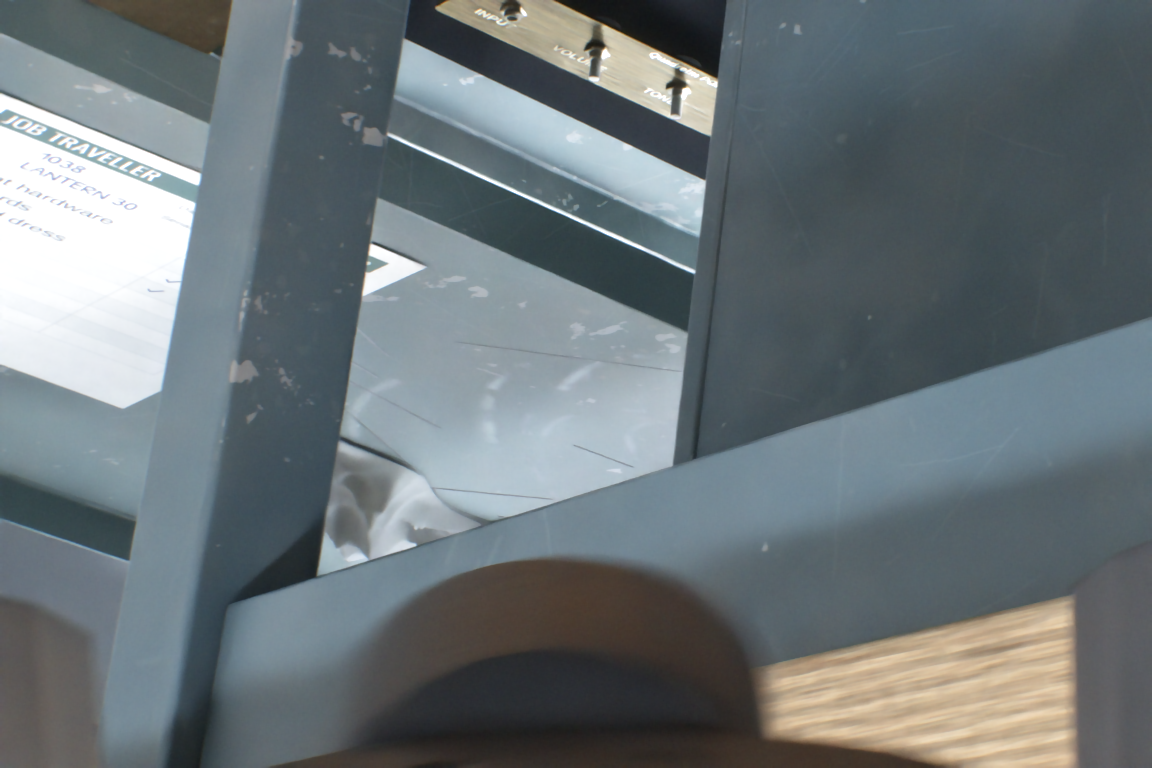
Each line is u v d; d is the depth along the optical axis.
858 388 1.010
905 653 0.643
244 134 1.015
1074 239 0.953
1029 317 0.957
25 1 1.192
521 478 1.648
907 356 0.996
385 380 1.539
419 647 0.065
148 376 1.566
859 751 0.061
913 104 1.036
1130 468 0.668
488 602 0.066
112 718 0.956
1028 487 0.690
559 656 0.061
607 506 0.812
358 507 1.660
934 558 0.707
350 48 1.028
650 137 1.938
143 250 1.421
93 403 1.615
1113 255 0.937
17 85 1.280
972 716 0.621
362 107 1.026
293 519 0.973
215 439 0.964
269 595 0.931
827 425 0.752
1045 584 0.676
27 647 0.145
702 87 1.801
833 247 1.045
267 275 0.987
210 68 1.240
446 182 1.305
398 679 0.063
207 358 0.984
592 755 0.060
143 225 1.395
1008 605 0.683
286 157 1.002
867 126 1.052
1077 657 0.162
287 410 0.981
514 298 1.427
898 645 0.645
